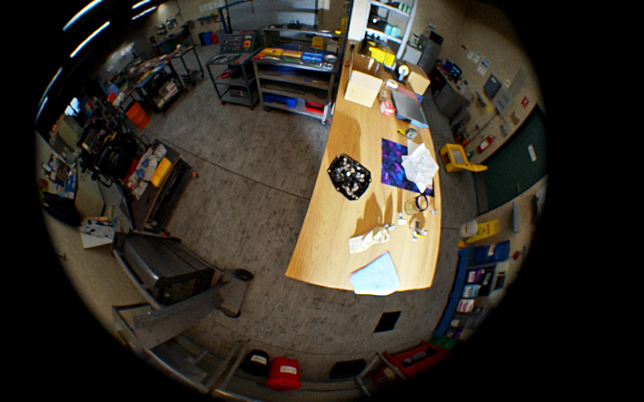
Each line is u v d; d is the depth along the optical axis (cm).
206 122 209.1
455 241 96.0
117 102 138.2
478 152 131.6
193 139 192.4
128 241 49.1
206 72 302.2
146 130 209.7
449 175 151.4
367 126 83.2
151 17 321.9
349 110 90.2
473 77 131.1
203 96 246.8
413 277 37.0
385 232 51.3
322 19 315.7
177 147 185.5
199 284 72.9
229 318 76.4
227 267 110.1
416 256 42.7
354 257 47.8
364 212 57.8
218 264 110.8
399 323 56.1
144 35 415.6
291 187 156.4
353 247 49.9
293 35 380.0
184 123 211.0
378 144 76.4
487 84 88.1
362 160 71.3
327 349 53.0
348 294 93.7
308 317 82.0
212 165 170.3
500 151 73.3
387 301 80.3
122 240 46.7
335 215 57.9
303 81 152.2
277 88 179.3
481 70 98.4
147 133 205.1
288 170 166.8
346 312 81.6
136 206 93.1
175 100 250.6
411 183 63.1
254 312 84.4
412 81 130.6
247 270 110.2
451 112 207.1
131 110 169.9
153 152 128.4
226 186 156.5
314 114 186.9
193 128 203.8
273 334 69.0
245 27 385.7
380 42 148.7
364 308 81.1
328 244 51.6
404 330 45.6
